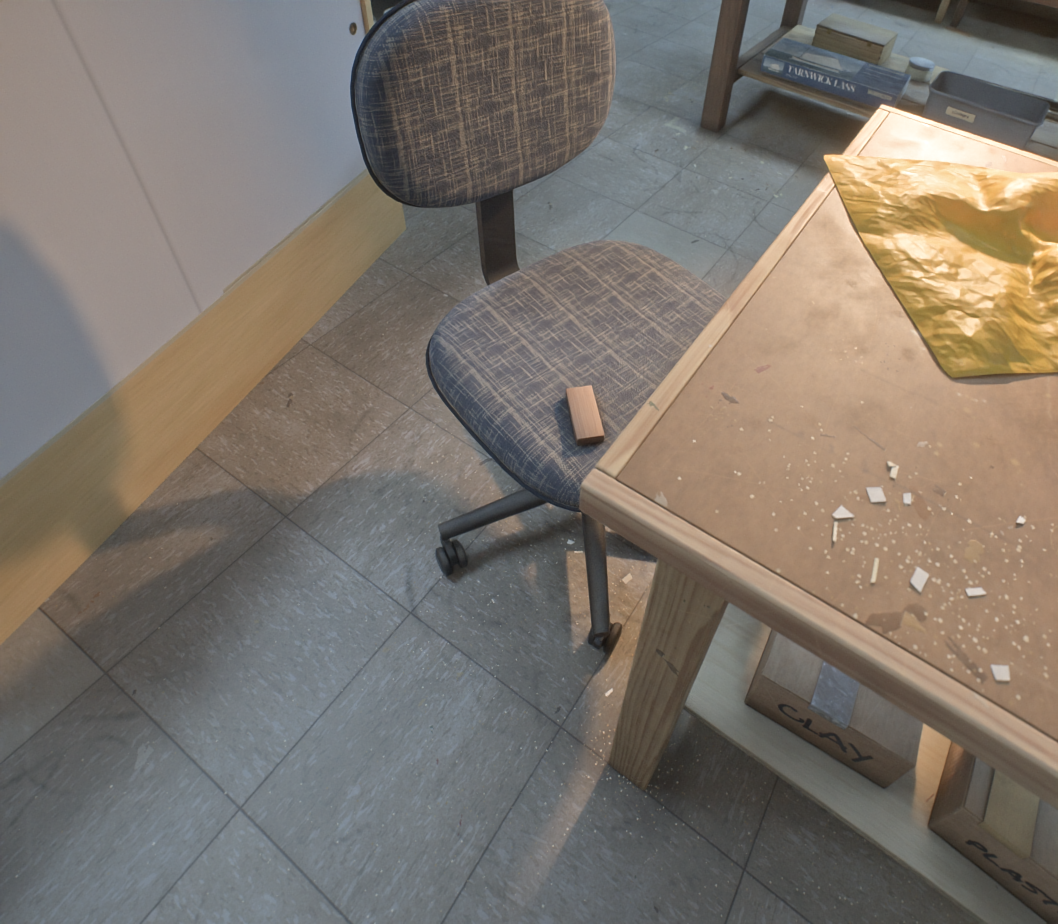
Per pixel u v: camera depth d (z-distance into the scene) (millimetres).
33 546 1033
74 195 950
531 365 919
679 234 1961
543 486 810
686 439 498
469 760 971
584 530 1142
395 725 994
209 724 975
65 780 919
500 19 824
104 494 1128
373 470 1302
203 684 1011
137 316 1100
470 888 871
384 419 1392
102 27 928
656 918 867
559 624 1123
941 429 527
